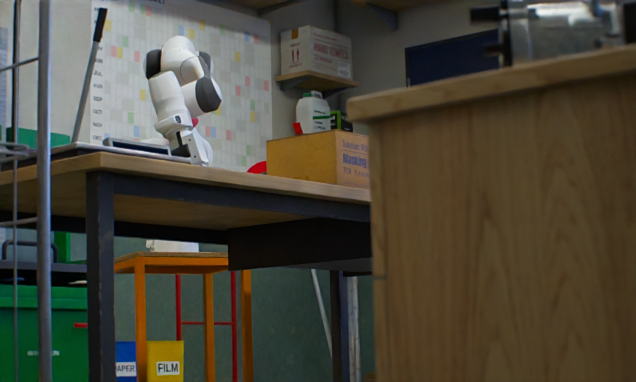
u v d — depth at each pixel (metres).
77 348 4.534
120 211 3.087
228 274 5.958
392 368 1.309
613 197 1.160
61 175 2.483
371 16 6.664
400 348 1.304
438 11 6.384
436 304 1.280
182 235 3.462
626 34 1.179
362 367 6.520
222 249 5.944
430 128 1.302
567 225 1.189
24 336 4.351
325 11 6.753
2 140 4.665
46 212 2.226
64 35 5.311
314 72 6.271
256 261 3.465
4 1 5.070
